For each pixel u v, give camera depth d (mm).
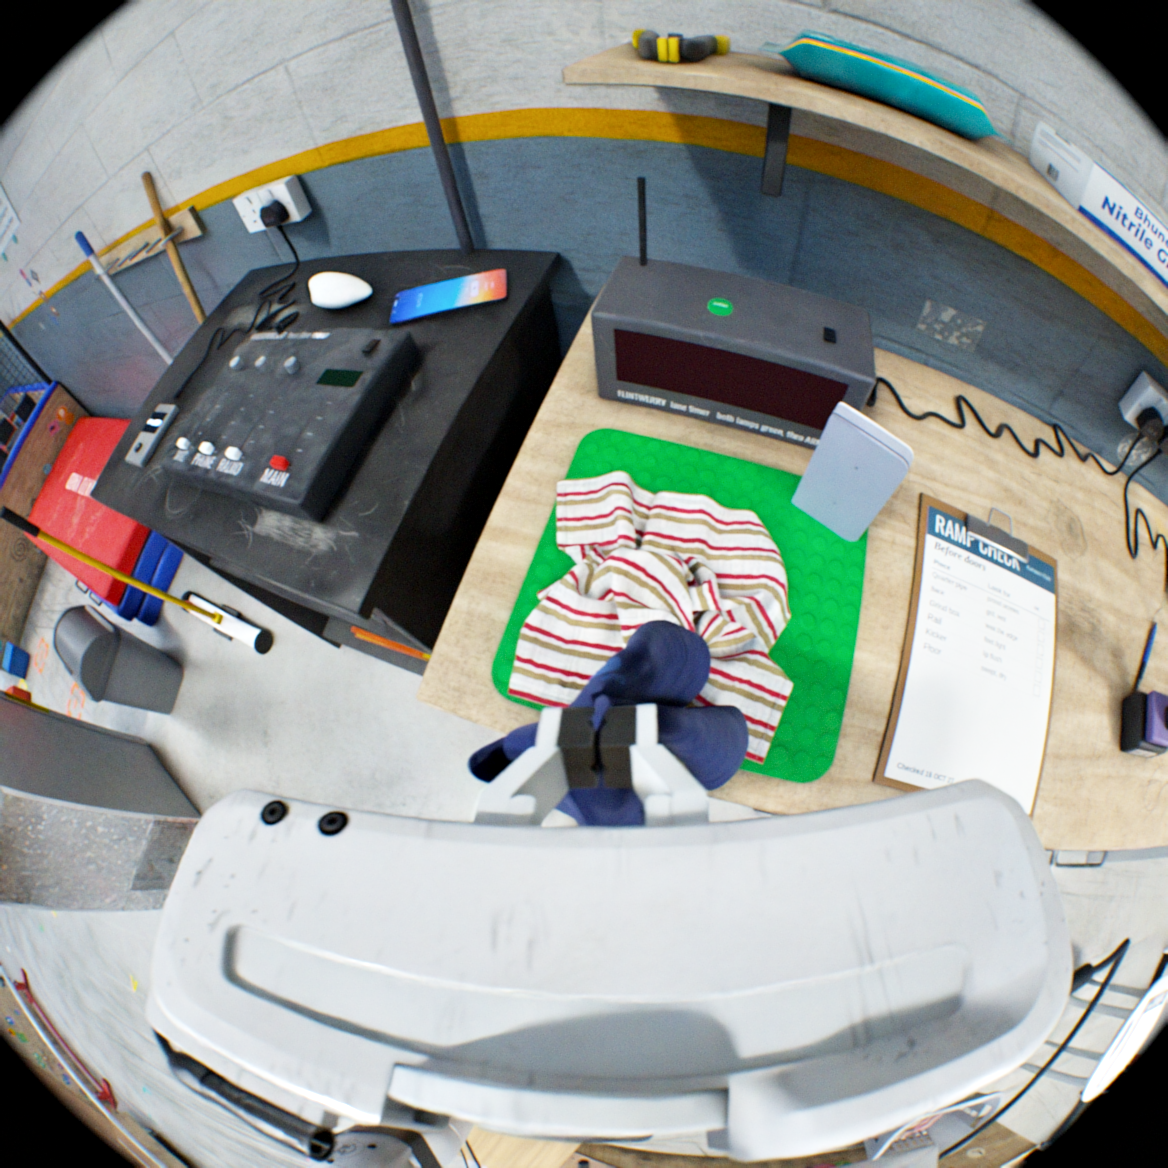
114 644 1109
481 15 292
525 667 456
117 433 1642
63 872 666
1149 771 310
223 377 550
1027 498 480
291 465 466
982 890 63
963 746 386
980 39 116
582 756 131
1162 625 378
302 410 496
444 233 651
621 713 138
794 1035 53
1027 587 434
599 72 238
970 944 54
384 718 1366
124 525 1399
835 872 78
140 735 1393
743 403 499
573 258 648
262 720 1388
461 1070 53
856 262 491
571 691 448
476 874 89
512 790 117
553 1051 58
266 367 535
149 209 588
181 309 937
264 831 97
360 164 533
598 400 575
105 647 1076
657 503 499
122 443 613
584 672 454
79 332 1107
